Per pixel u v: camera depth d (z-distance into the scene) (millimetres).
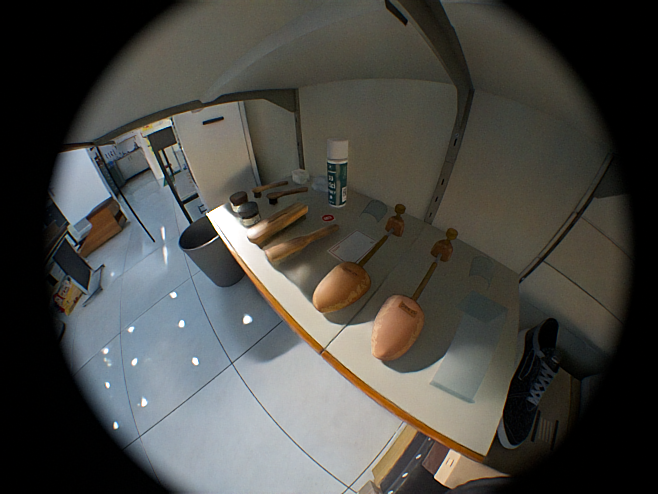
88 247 808
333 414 416
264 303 709
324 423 393
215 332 588
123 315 535
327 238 395
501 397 143
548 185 192
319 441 349
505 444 111
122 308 562
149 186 2180
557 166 162
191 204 1408
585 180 125
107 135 145
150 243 983
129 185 2725
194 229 672
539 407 143
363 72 251
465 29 51
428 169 374
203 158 596
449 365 196
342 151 371
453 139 285
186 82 136
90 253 858
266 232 348
